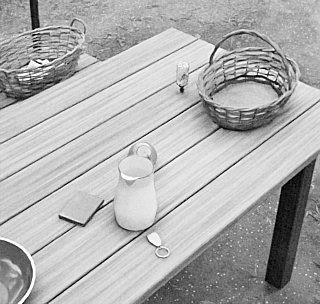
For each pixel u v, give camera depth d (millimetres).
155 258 1524
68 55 2604
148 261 1516
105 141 1893
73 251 1541
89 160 1821
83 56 2914
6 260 1480
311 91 2117
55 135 1916
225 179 1756
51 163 1810
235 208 1664
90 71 2215
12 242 1466
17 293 1420
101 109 2028
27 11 4307
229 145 1880
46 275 1480
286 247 2283
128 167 1589
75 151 1854
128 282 1465
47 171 1781
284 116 2000
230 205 1673
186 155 1841
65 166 1799
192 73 2207
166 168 1794
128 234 1587
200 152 1852
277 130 1943
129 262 1513
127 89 2123
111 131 1934
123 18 4228
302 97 2088
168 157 1833
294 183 2133
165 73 2206
